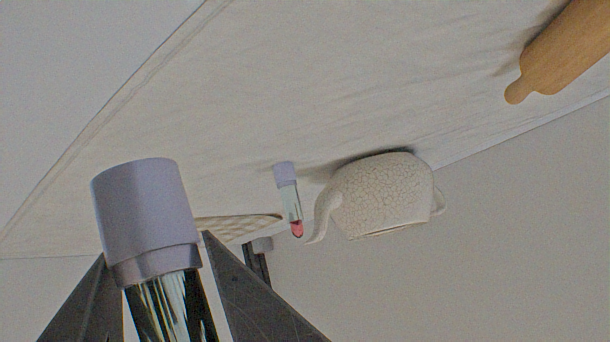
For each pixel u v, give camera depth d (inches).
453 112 19.07
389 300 31.08
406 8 10.81
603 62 17.15
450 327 28.05
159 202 3.96
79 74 10.08
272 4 9.55
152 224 3.87
